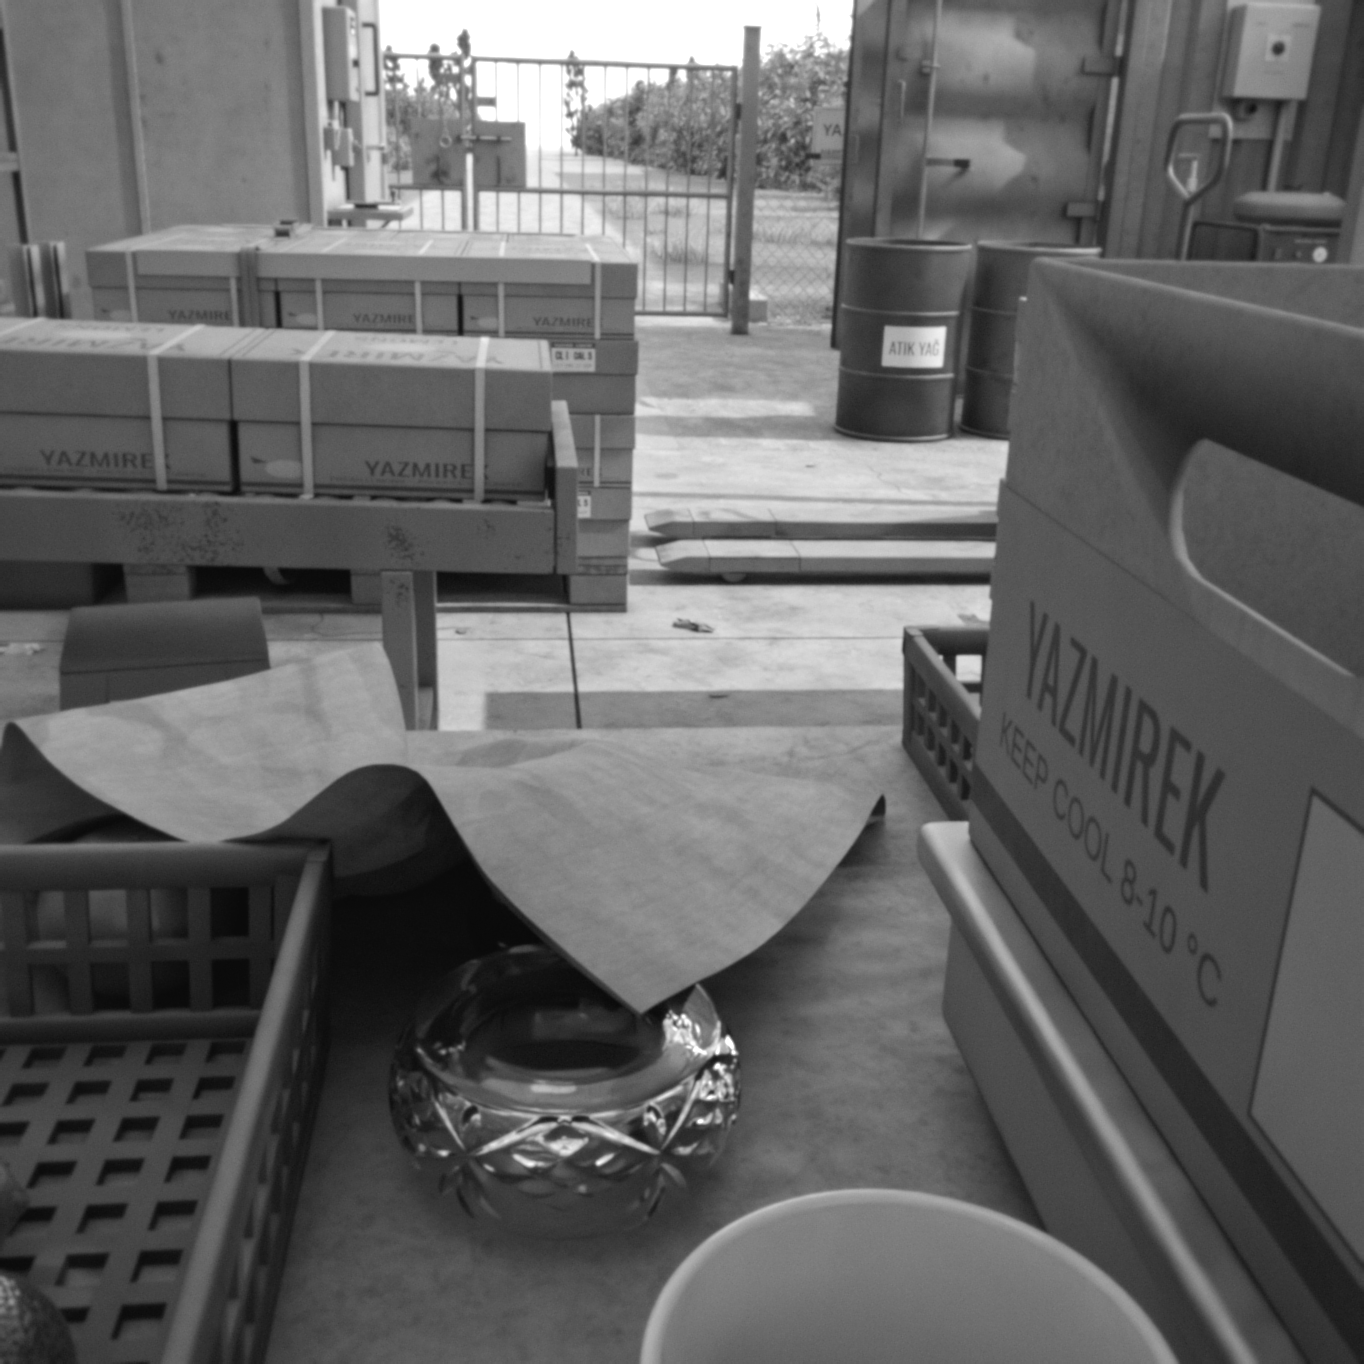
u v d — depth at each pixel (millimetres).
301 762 541
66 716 518
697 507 4720
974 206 6711
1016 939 388
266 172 5124
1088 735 348
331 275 3278
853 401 5904
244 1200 307
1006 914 401
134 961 451
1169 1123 306
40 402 1833
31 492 1787
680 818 540
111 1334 346
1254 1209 271
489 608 3596
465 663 3249
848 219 8282
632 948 427
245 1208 308
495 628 3488
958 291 5750
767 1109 443
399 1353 350
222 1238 287
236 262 3248
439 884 571
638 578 3927
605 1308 366
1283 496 416
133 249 3251
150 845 442
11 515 1781
